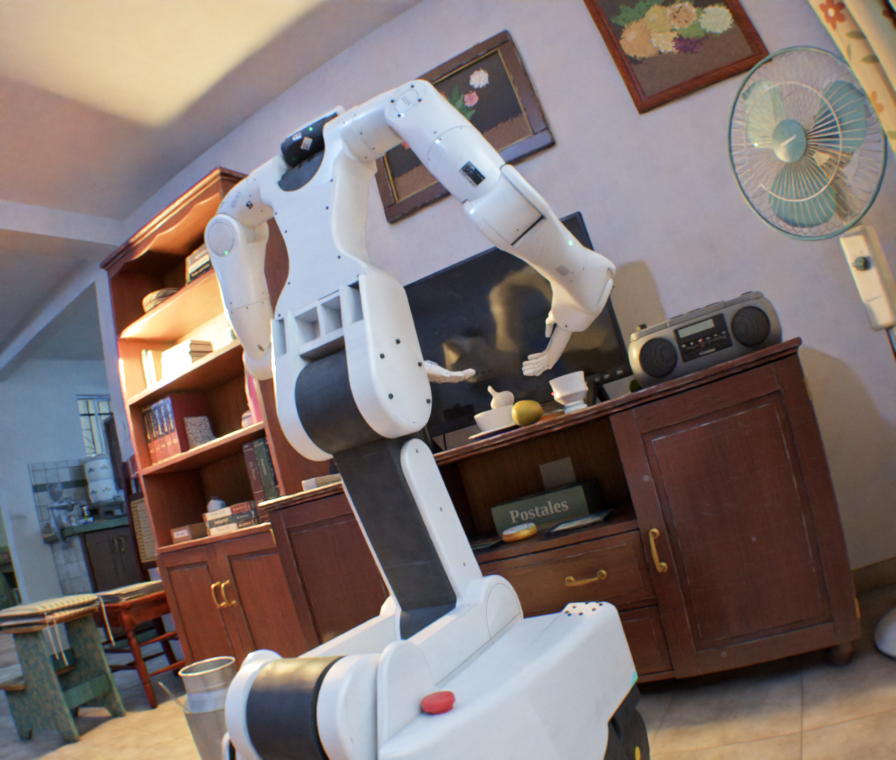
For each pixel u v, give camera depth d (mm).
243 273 1178
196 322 2518
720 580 1172
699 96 1613
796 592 1092
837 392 1451
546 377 1607
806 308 1491
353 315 956
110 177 2528
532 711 698
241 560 2016
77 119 2055
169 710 2093
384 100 990
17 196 2350
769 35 1495
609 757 764
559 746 692
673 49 1630
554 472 1845
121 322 2449
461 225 1991
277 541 1748
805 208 1156
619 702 840
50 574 3933
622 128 1730
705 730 1053
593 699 793
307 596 1708
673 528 1230
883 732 766
